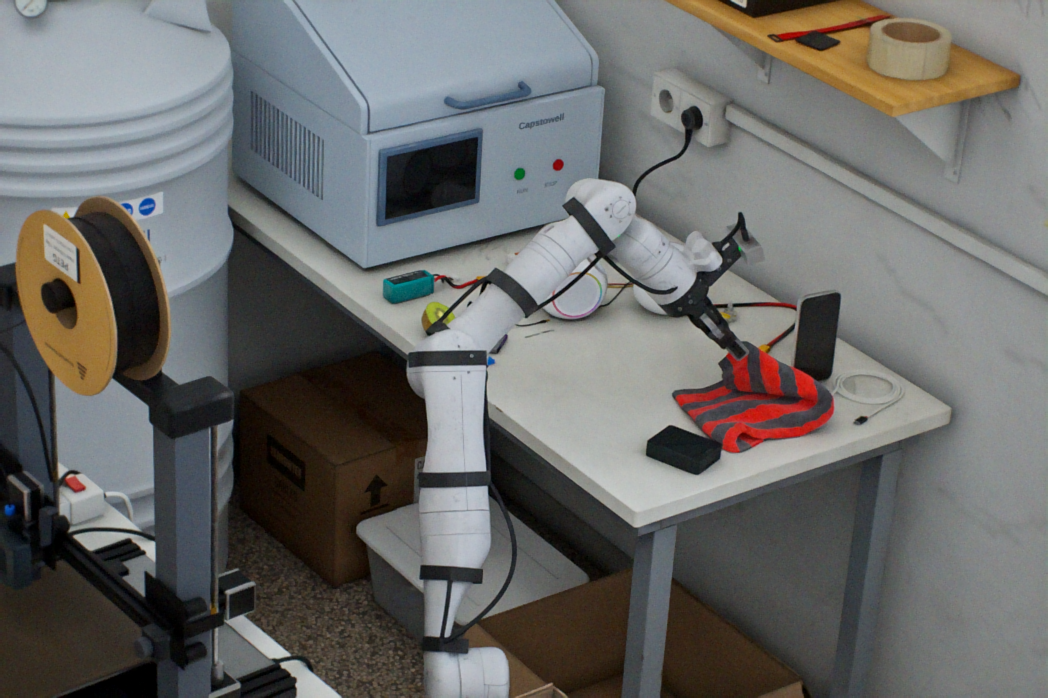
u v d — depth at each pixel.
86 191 3.686
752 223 4.012
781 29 3.545
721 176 4.048
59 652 2.859
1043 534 3.630
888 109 3.330
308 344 4.827
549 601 4.143
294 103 4.010
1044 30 3.390
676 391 3.672
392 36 3.965
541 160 4.074
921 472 3.818
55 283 2.577
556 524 4.707
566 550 4.673
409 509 4.480
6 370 2.925
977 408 3.681
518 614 4.112
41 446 2.978
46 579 2.988
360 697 4.233
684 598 4.183
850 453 3.598
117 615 2.930
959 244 3.604
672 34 4.064
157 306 2.563
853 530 3.793
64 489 3.276
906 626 3.937
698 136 4.001
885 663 4.003
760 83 3.911
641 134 4.199
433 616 3.256
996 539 3.715
